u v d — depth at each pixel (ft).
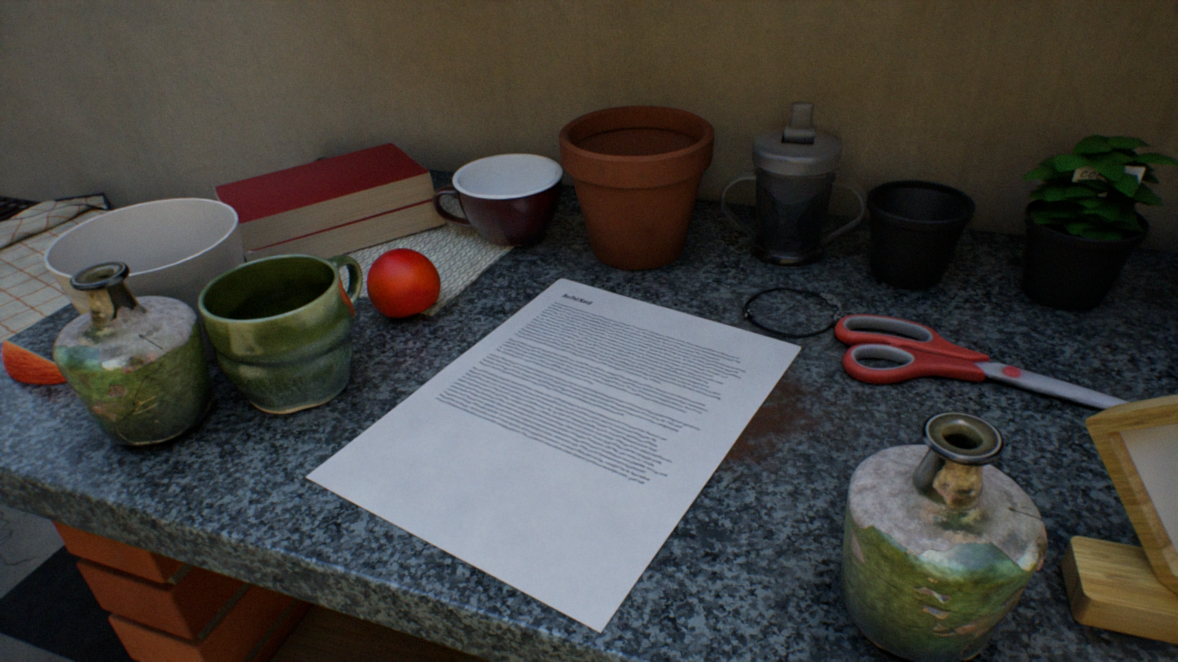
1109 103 2.111
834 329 1.986
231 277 1.815
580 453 1.642
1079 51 2.073
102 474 1.659
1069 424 1.660
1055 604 1.303
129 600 2.302
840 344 1.932
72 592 4.116
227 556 1.532
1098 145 1.844
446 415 1.764
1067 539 1.412
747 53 2.366
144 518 1.569
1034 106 2.175
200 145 3.355
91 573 2.293
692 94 2.490
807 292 2.122
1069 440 1.621
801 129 2.170
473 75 2.726
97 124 3.506
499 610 1.336
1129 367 1.811
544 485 1.570
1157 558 1.246
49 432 1.782
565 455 1.639
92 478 1.651
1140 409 1.201
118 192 3.697
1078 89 2.119
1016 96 2.178
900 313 2.034
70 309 2.228
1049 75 2.125
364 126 3.003
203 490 1.606
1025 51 2.114
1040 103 2.167
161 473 1.654
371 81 2.885
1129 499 1.260
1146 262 2.192
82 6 3.178
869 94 2.307
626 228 2.171
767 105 2.426
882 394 1.766
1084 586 1.256
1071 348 1.879
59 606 4.047
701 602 1.332
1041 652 1.233
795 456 1.614
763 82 2.394
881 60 2.248
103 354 1.557
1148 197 1.810
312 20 2.837
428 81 2.801
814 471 1.576
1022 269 2.189
